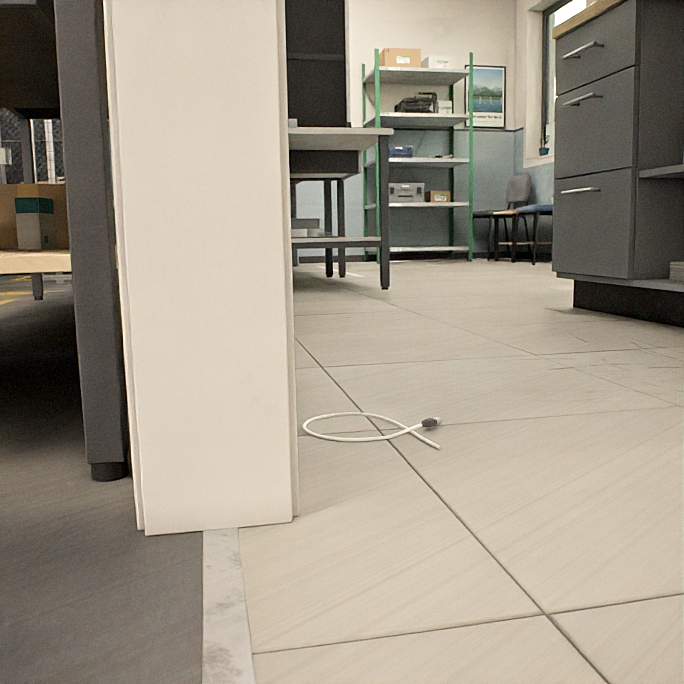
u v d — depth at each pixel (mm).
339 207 4147
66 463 774
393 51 6109
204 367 566
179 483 576
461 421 921
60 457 796
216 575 506
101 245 676
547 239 6327
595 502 633
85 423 698
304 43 2984
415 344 1579
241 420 579
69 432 901
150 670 395
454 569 511
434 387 1130
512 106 6821
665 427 868
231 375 571
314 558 534
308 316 2189
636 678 378
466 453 786
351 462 762
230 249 556
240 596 475
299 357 1438
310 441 844
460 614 449
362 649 414
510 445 811
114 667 398
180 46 525
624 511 610
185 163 539
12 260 663
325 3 2975
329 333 1794
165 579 504
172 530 581
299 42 2979
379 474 722
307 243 3111
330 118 3054
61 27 639
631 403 994
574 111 2102
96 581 502
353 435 866
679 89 1827
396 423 902
